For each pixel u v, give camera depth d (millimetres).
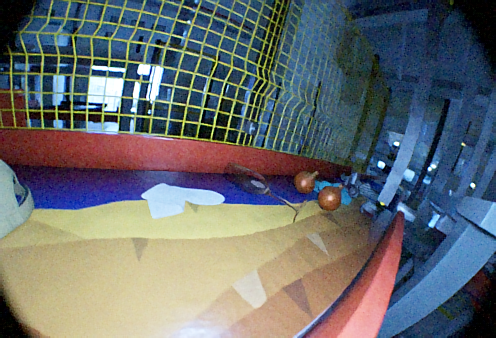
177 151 379
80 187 197
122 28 2959
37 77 694
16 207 75
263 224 282
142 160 340
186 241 195
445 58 1587
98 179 242
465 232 120
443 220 308
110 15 2499
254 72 476
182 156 392
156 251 162
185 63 4794
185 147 386
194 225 232
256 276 171
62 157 217
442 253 160
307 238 269
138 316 84
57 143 200
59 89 1373
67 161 228
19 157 145
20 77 476
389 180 205
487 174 103
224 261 183
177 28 3936
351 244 270
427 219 863
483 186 108
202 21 4184
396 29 2486
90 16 2178
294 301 142
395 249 132
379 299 68
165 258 158
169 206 250
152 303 102
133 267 128
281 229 281
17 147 136
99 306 74
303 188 450
